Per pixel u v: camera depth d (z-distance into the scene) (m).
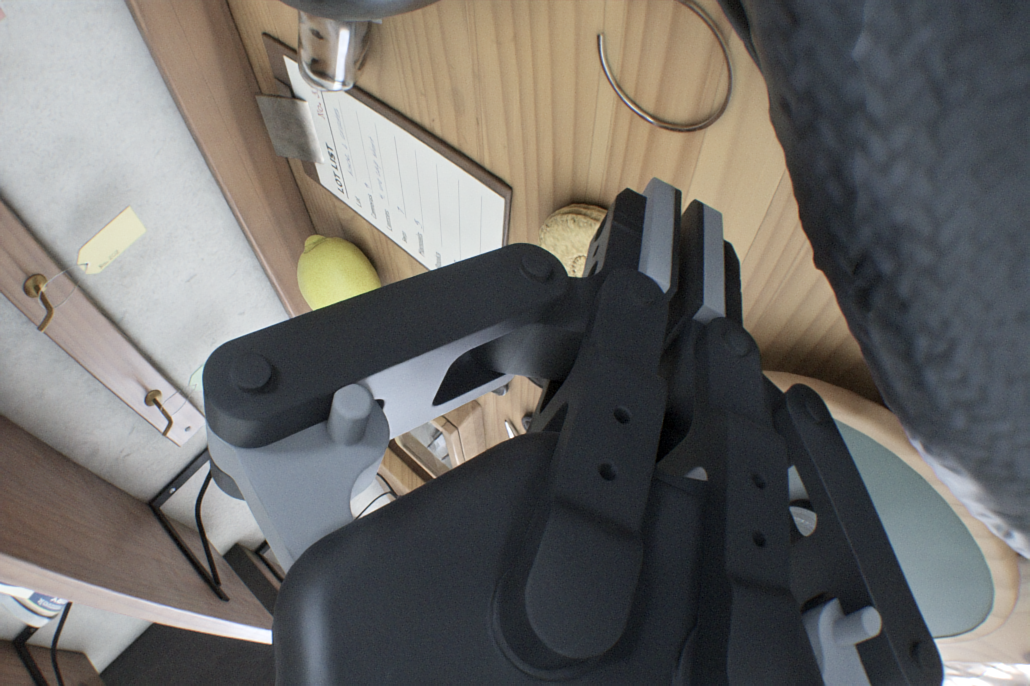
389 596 0.066
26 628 0.720
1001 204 0.051
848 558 0.083
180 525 0.856
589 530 0.066
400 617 0.065
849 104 0.053
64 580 0.395
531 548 0.067
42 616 0.488
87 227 0.484
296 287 0.719
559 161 0.296
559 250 0.321
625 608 0.062
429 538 0.071
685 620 0.071
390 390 0.087
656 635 0.069
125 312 0.575
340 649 0.061
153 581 0.560
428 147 0.371
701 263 0.114
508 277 0.096
